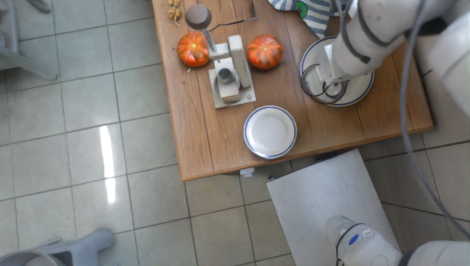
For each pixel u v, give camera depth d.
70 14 1.678
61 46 1.648
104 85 1.620
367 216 0.847
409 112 0.758
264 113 0.737
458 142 0.706
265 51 0.724
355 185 0.860
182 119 0.740
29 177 1.535
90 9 1.686
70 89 1.611
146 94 1.618
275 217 1.534
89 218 1.511
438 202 0.275
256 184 1.558
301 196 0.852
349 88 0.759
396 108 0.758
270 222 1.529
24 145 1.559
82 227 1.503
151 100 1.613
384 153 1.150
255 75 0.763
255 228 1.523
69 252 1.248
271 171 1.570
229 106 0.748
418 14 0.239
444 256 0.342
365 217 0.847
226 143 0.734
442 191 0.804
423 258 0.371
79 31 1.664
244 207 1.541
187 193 1.542
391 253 0.526
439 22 0.293
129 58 1.647
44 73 1.525
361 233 0.558
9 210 1.507
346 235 0.618
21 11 1.673
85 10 1.684
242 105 0.750
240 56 0.558
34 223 1.501
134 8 1.694
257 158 0.730
